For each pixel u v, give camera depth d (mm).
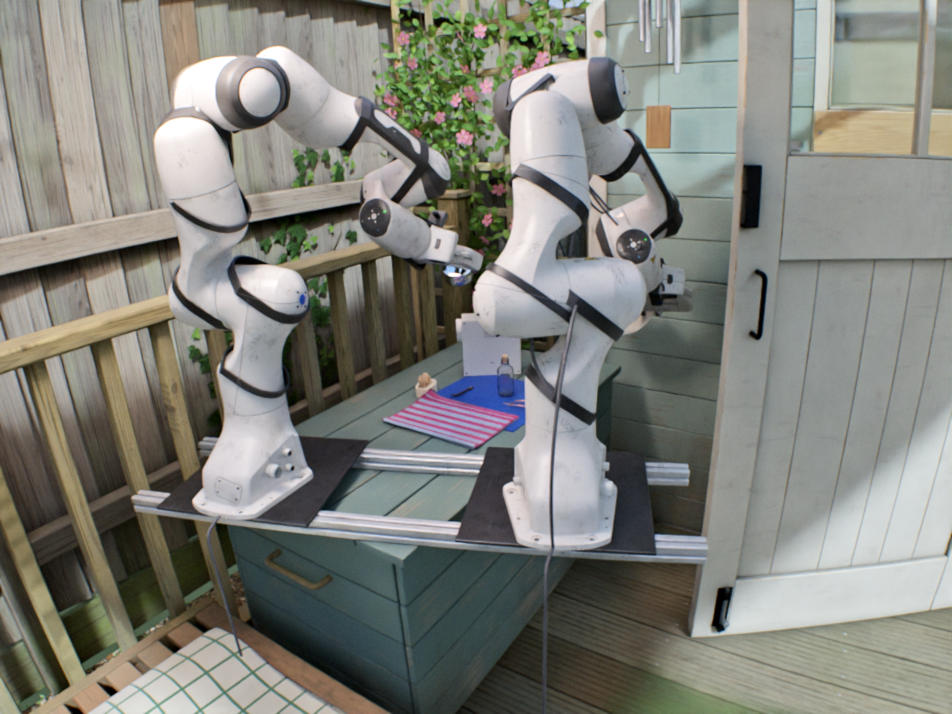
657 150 1521
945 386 1160
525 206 848
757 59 964
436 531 928
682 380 1674
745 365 1148
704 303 1575
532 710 1237
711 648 1356
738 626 1368
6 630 1206
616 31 1481
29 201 1166
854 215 1043
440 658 1095
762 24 944
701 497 1745
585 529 871
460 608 1123
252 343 964
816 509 1267
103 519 1345
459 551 1088
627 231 1166
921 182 1015
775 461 1230
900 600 1337
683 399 1689
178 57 1385
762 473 1240
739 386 1163
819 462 1228
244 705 930
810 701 1177
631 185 1589
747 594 1334
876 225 1047
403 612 981
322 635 1164
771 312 1111
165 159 830
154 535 1156
